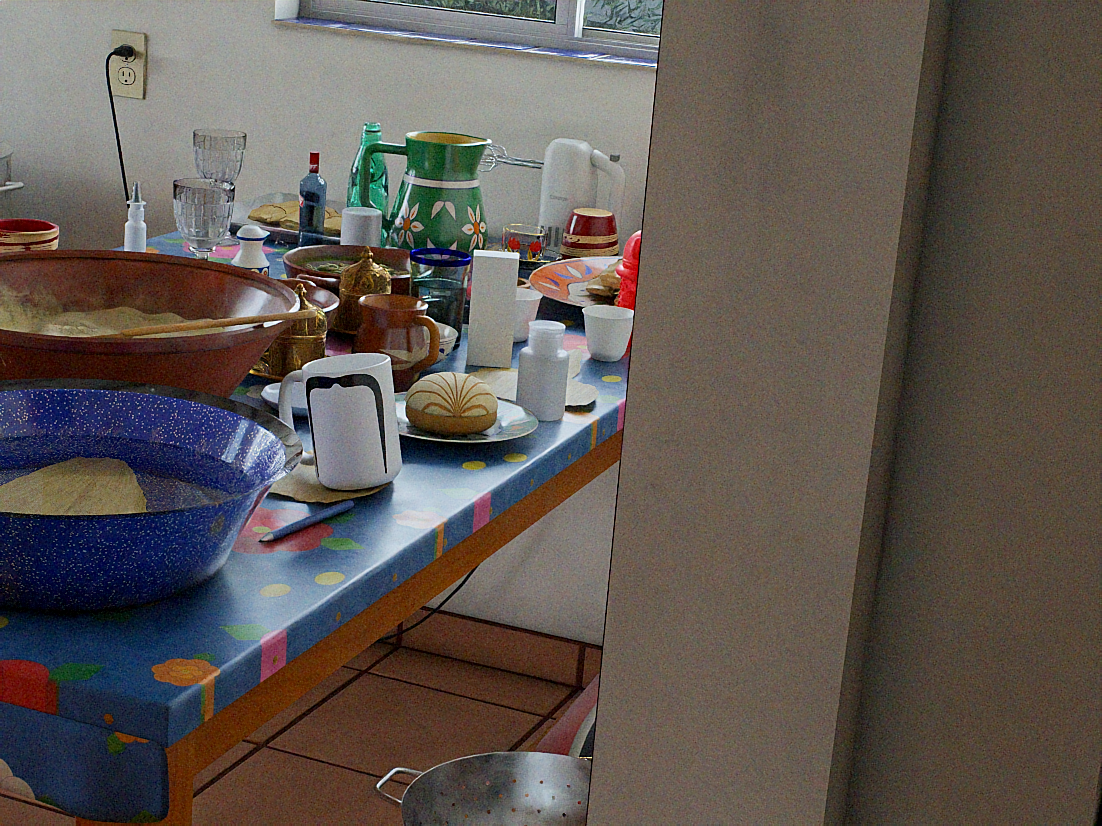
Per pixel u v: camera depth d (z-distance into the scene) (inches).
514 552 135.68
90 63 139.04
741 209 45.77
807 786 48.40
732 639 48.25
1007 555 48.19
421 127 131.13
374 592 70.43
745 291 46.17
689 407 47.31
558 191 122.42
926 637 49.39
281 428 70.94
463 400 84.52
